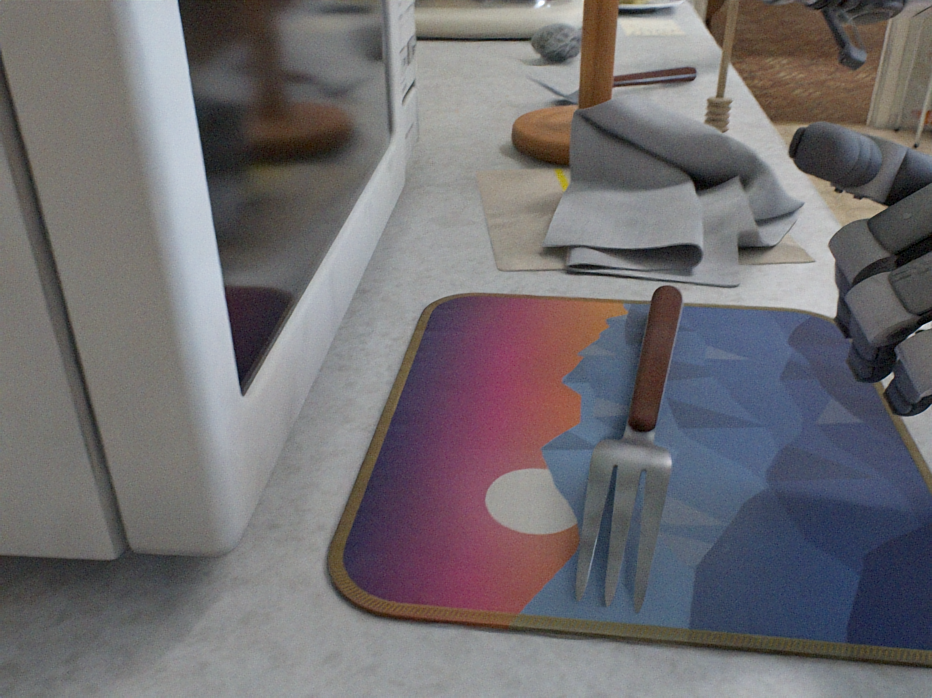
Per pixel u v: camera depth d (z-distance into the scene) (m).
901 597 0.252
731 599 0.251
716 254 0.467
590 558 0.257
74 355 0.220
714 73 0.900
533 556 0.267
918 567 0.263
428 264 0.470
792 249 0.484
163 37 0.187
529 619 0.245
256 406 0.259
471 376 0.362
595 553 0.269
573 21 1.080
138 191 0.193
